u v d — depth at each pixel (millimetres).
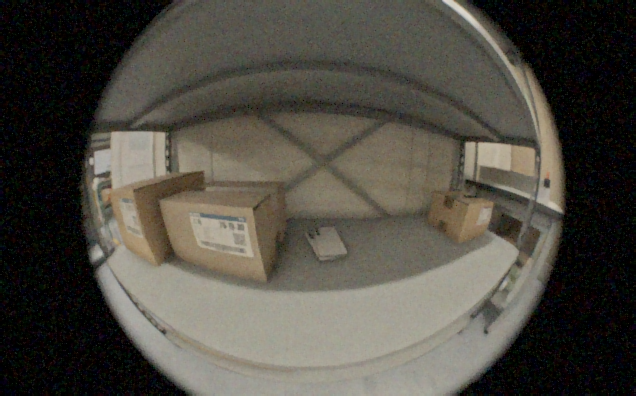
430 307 166
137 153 639
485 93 131
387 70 212
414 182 599
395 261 317
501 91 86
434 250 336
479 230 349
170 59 77
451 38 64
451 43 73
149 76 73
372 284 253
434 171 596
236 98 347
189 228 221
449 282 208
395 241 408
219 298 181
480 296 132
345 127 521
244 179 536
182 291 157
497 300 234
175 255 244
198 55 109
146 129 258
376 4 60
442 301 169
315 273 289
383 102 394
